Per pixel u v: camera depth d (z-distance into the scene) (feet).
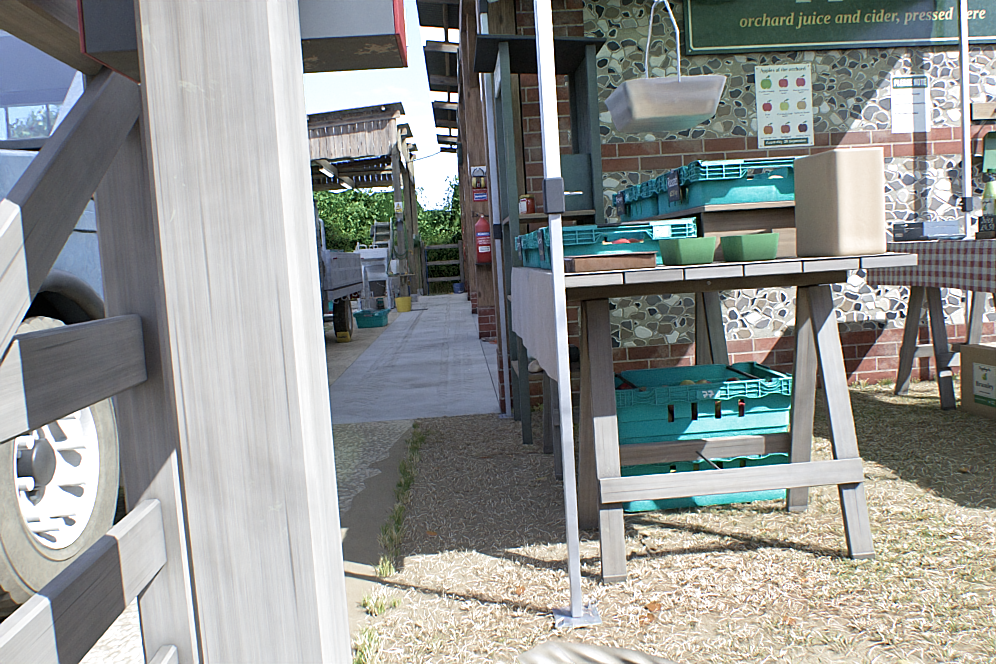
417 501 9.203
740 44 13.618
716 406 8.323
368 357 23.495
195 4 1.849
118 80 2.968
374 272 48.172
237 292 1.910
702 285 6.970
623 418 8.155
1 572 5.715
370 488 9.788
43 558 6.245
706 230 7.233
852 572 6.482
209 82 1.865
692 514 8.062
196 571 1.962
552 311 6.491
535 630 5.766
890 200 14.048
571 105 12.818
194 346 1.915
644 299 13.973
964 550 6.752
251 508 1.955
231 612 1.975
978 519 7.446
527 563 7.079
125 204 3.204
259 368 1.928
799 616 5.790
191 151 1.877
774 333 14.143
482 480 9.904
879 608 5.820
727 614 5.905
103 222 3.202
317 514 1.981
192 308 1.907
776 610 5.912
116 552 2.817
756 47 13.636
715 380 9.351
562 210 5.657
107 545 2.765
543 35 5.564
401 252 44.155
